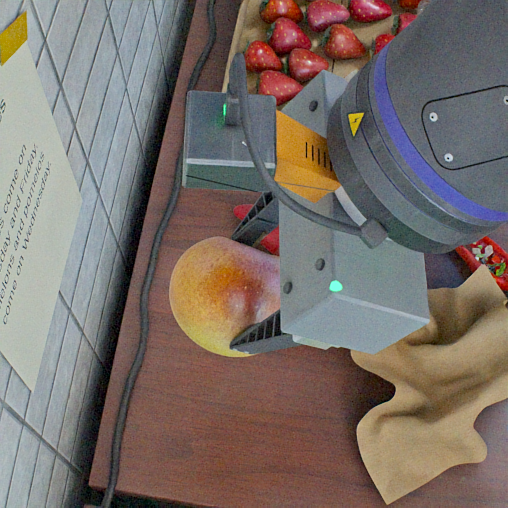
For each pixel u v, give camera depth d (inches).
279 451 28.99
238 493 28.48
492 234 31.82
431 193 15.58
